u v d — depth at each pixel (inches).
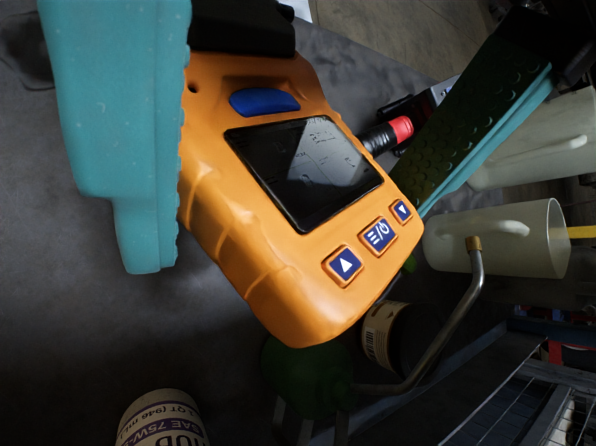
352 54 17.36
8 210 7.82
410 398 17.70
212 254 2.49
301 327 2.03
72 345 8.46
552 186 165.31
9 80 7.94
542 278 18.38
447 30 103.29
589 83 137.59
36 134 8.38
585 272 17.07
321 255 2.15
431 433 13.94
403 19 85.49
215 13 2.37
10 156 7.93
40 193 8.36
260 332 12.17
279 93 3.10
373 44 74.67
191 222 2.47
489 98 2.67
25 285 7.91
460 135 2.98
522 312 102.83
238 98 2.66
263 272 2.03
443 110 3.11
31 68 8.31
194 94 2.31
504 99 2.54
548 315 101.79
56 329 8.26
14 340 7.57
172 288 10.40
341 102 16.31
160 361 9.89
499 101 2.59
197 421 8.51
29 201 8.17
